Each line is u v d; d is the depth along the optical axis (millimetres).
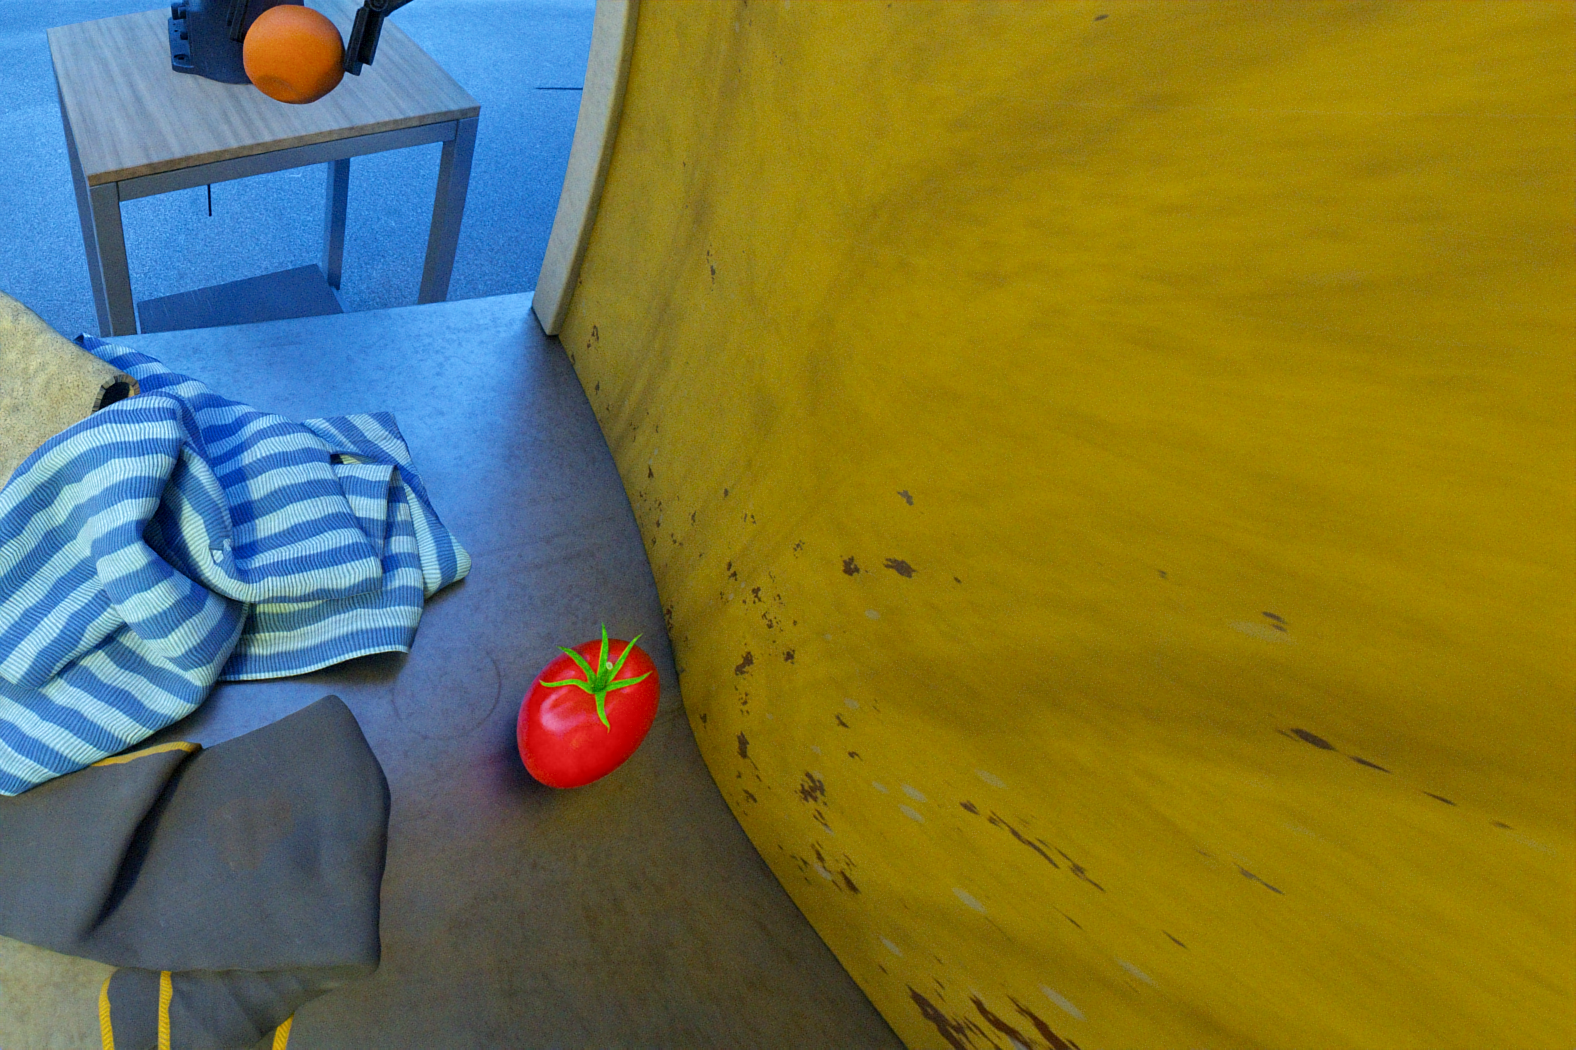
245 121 890
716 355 297
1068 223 140
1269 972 150
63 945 227
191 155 851
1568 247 116
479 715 313
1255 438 131
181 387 463
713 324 299
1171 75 132
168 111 918
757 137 244
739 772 235
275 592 350
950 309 157
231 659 353
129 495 352
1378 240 122
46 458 380
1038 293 144
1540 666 124
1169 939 157
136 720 322
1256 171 127
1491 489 122
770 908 221
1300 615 133
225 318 1351
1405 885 137
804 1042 205
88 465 372
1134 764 151
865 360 182
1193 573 139
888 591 178
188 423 406
